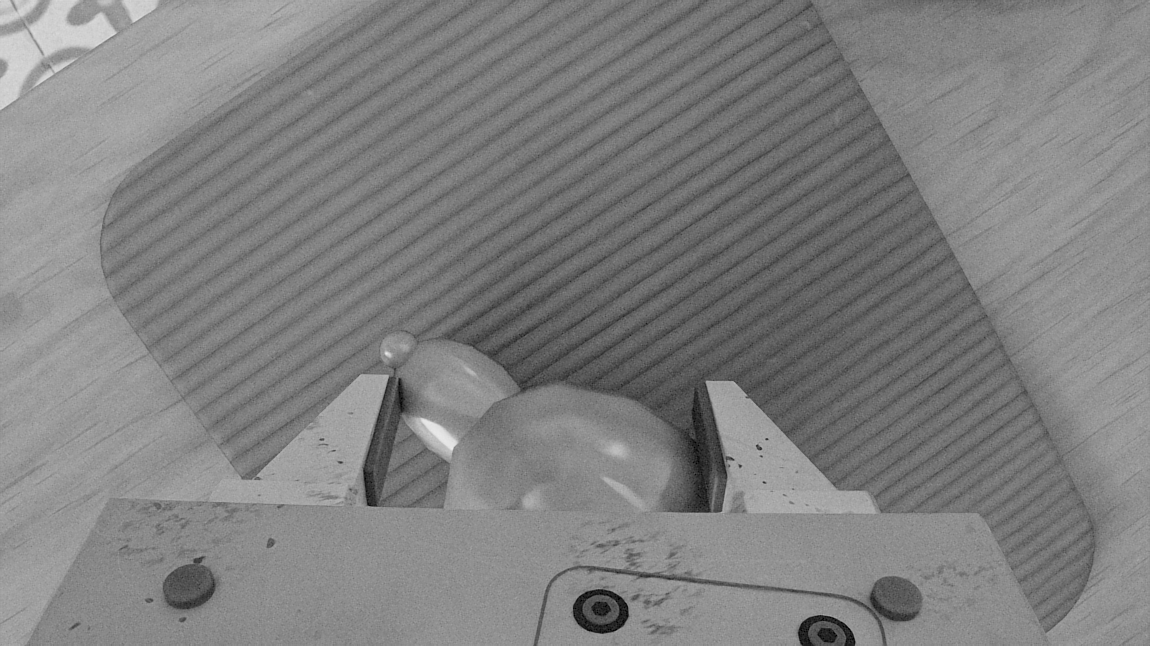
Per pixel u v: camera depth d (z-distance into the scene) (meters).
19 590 0.189
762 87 0.187
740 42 0.185
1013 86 0.197
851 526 0.118
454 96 0.181
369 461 0.150
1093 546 0.210
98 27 1.022
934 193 0.198
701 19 0.184
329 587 0.107
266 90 0.177
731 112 0.187
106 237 0.177
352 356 0.185
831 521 0.119
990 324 0.199
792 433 0.197
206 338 0.182
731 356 0.194
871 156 0.191
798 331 0.194
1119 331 0.207
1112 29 0.197
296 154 0.179
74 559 0.109
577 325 0.189
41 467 0.186
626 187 0.187
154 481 0.189
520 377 0.190
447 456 0.172
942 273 0.196
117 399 0.186
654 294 0.190
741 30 0.185
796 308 0.194
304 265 0.182
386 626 0.103
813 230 0.192
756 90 0.187
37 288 0.181
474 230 0.185
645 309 0.190
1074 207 0.202
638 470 0.156
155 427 0.187
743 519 0.119
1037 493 0.206
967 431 0.202
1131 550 0.216
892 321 0.196
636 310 0.190
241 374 0.184
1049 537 0.208
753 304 0.193
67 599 0.103
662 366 0.192
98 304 0.183
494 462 0.158
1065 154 0.200
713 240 0.190
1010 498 0.205
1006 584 0.110
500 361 0.189
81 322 0.183
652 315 0.191
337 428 0.156
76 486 0.187
